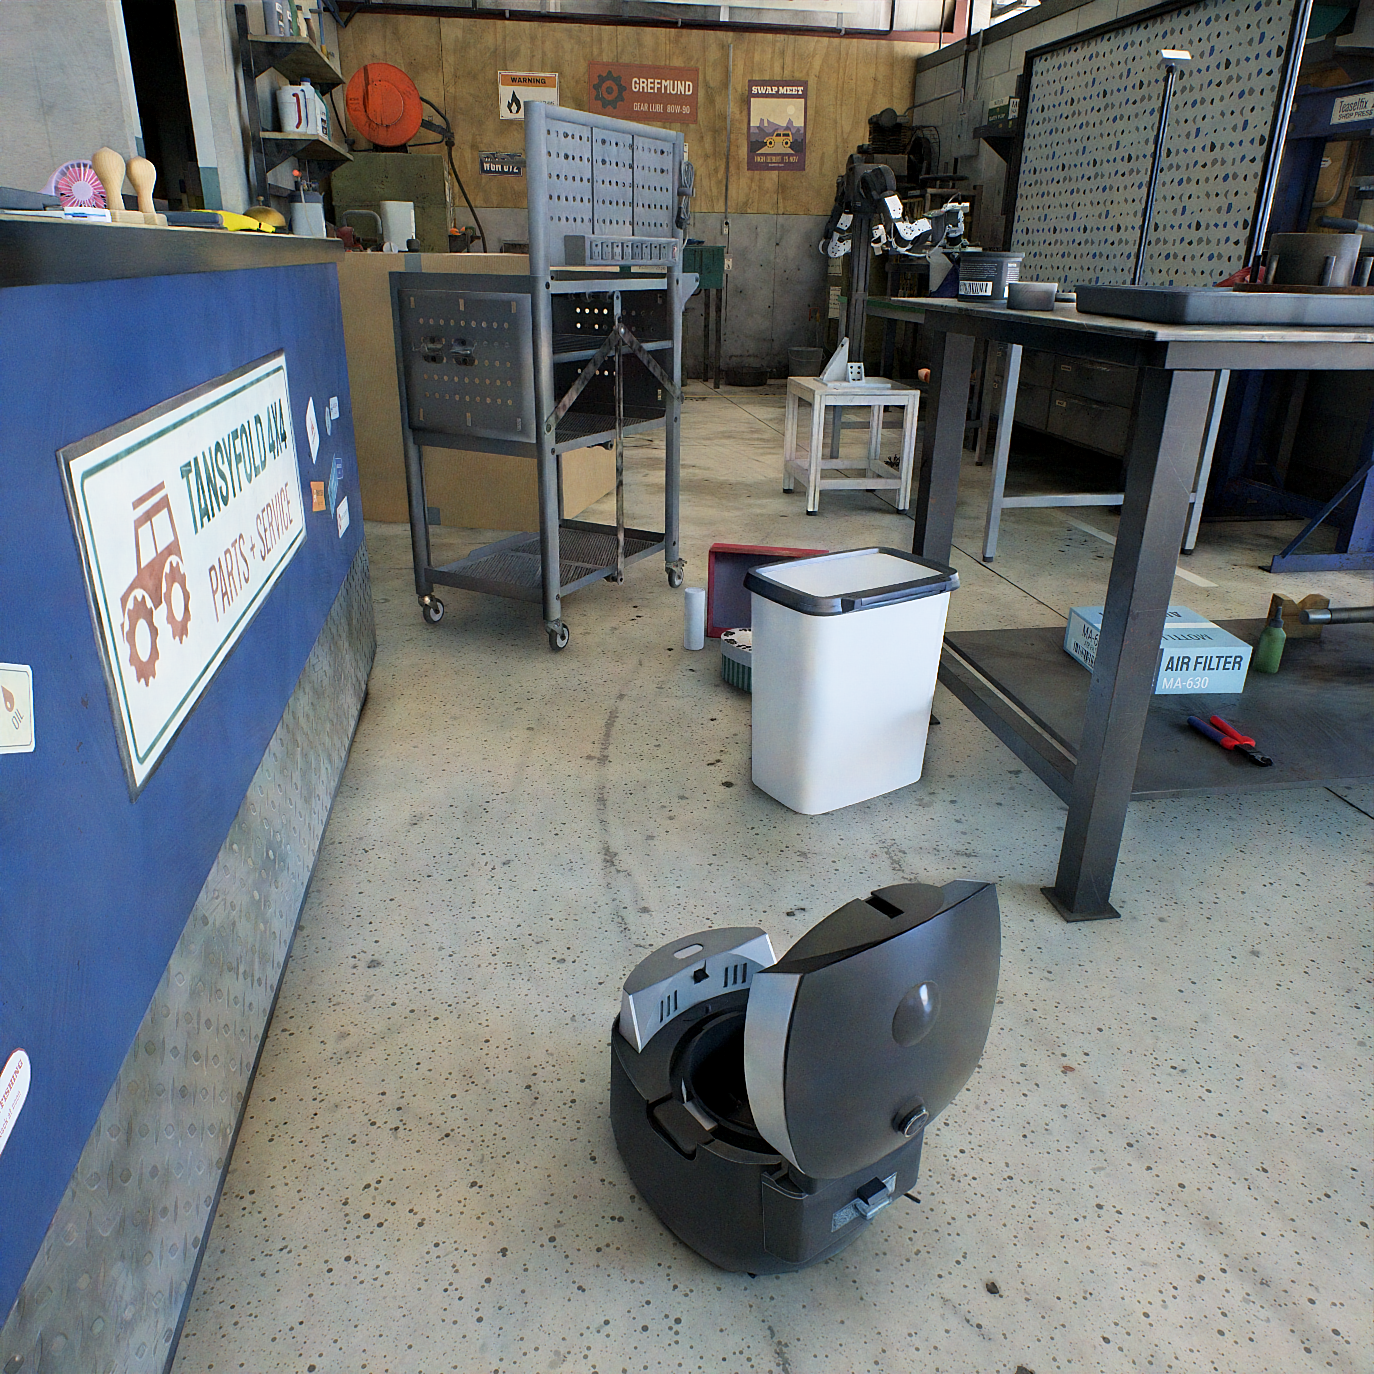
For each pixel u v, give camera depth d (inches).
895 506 166.11
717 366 303.83
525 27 284.74
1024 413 193.47
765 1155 38.33
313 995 55.41
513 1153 45.93
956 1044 36.51
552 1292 39.80
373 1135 46.72
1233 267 131.48
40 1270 25.20
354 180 235.31
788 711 72.13
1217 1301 39.84
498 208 300.69
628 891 64.94
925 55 304.05
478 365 94.59
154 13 269.74
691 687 95.57
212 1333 38.02
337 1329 38.26
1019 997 56.19
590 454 160.56
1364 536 134.60
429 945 59.57
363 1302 39.27
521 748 83.31
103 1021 29.86
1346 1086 50.41
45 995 26.38
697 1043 43.67
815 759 72.23
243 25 158.89
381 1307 39.10
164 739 35.72
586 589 122.70
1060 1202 43.97
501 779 78.39
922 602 71.95
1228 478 157.96
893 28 305.61
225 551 44.55
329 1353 37.42
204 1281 39.94
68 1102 27.35
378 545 139.35
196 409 41.33
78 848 28.80
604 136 93.88
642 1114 40.89
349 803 74.62
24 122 111.77
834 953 32.81
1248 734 68.69
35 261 26.63
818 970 31.59
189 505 39.82
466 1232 42.17
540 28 285.42
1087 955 59.68
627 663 100.88
